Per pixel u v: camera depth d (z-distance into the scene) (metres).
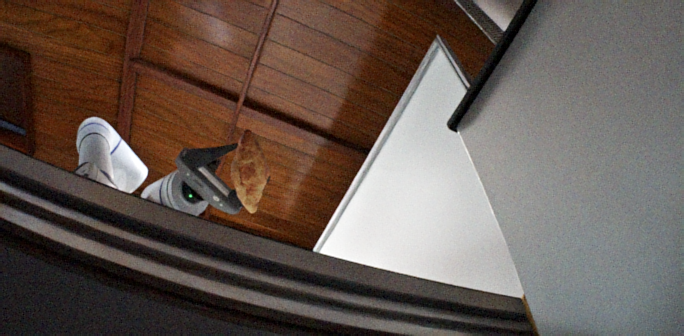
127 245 0.257
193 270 0.272
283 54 1.604
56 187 0.242
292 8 1.490
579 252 0.208
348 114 1.769
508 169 0.297
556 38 0.279
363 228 1.264
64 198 0.246
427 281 0.346
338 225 1.507
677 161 0.161
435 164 0.952
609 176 0.203
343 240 1.405
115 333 0.367
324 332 0.298
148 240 0.263
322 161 1.923
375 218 1.198
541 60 0.291
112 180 0.728
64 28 1.455
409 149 1.117
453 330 0.337
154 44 1.565
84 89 1.652
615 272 0.180
